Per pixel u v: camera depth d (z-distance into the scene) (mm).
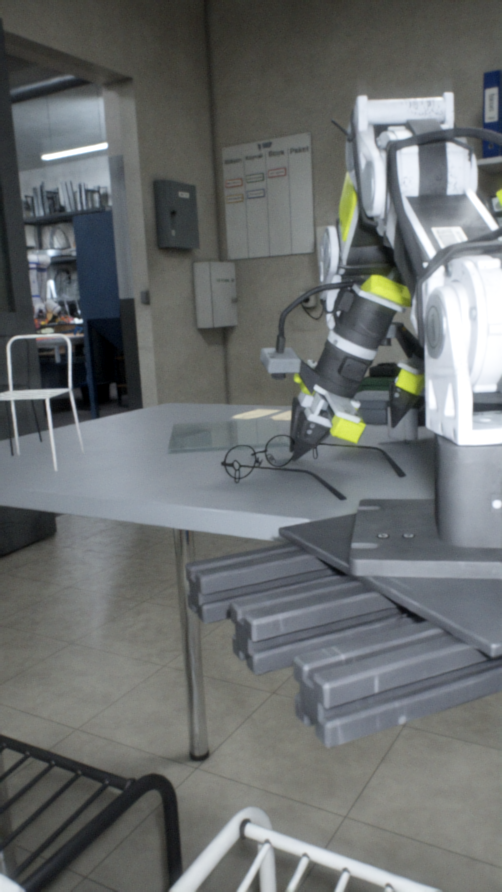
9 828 1084
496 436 403
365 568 401
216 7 4056
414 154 536
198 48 4052
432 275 446
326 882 1198
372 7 3642
